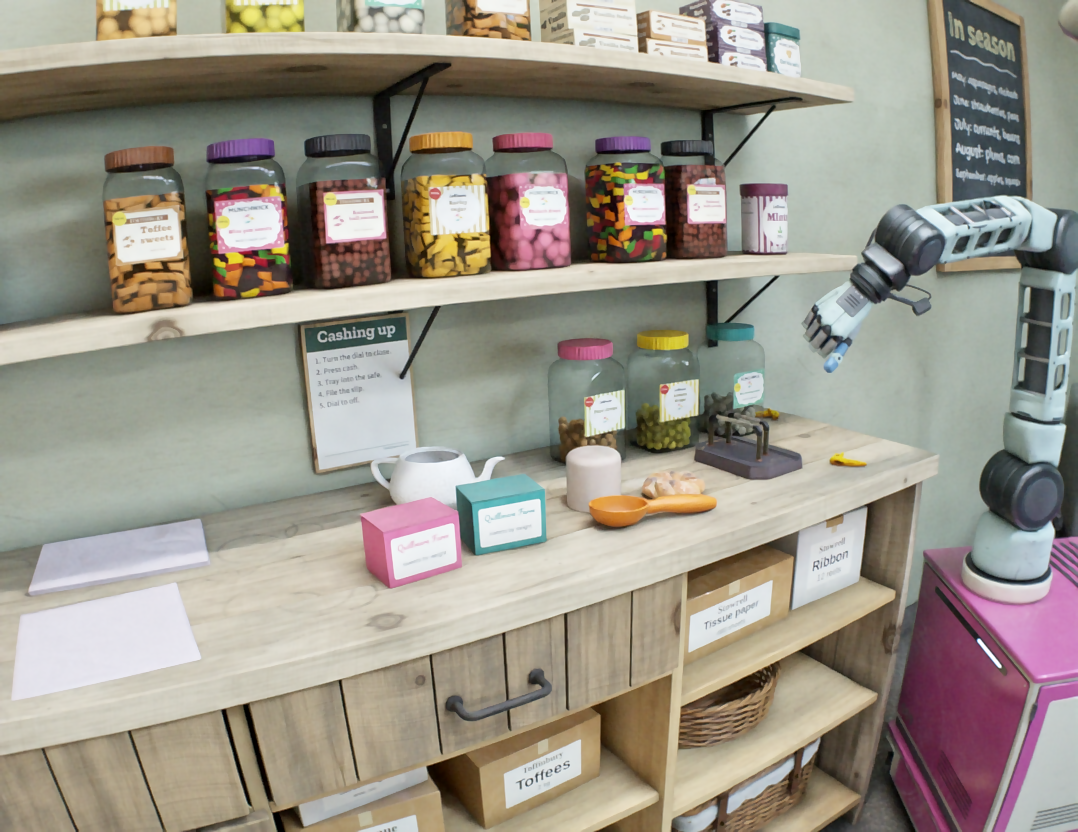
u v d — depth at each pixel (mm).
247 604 861
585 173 1238
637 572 941
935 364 2046
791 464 1215
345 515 1135
